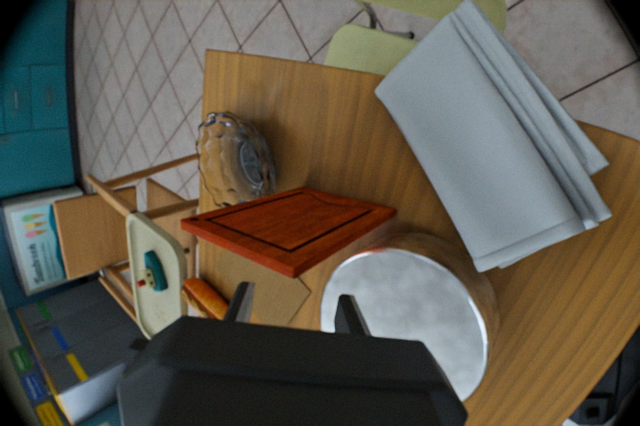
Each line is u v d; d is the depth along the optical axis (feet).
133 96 7.019
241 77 1.619
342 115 1.335
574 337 1.007
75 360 8.240
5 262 10.237
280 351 0.329
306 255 0.840
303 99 1.430
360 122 1.295
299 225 1.048
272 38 4.359
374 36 2.092
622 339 0.909
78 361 8.243
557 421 1.092
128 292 3.404
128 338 9.432
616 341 0.922
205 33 5.123
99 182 3.053
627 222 0.846
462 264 1.078
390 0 1.530
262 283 1.925
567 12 2.425
